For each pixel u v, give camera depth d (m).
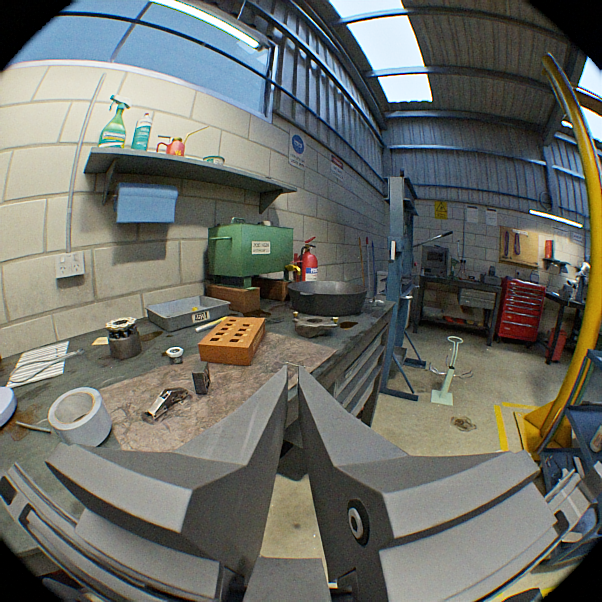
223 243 0.903
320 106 1.590
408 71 1.785
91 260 0.595
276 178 1.365
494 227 2.704
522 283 2.271
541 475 0.575
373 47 1.567
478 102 1.891
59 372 0.332
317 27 1.128
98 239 0.603
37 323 0.421
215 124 0.892
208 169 0.780
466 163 2.672
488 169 2.477
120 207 0.570
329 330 0.738
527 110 1.369
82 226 0.534
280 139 1.312
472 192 2.779
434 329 3.397
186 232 0.935
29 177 0.280
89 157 0.391
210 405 0.349
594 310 0.573
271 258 1.006
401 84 2.204
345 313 0.884
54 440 0.166
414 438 1.277
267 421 0.054
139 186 0.610
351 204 2.426
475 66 1.203
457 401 1.591
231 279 1.213
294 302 0.942
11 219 0.265
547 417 0.875
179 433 0.274
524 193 2.217
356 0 0.789
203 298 0.962
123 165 0.543
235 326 0.608
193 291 1.023
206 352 0.489
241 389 0.405
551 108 0.878
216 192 1.023
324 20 1.142
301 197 1.625
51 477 0.107
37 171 0.301
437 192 3.101
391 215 1.542
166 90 0.602
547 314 2.340
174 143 0.655
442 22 0.727
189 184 0.886
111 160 0.472
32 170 0.280
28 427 0.148
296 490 0.956
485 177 2.568
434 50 1.273
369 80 2.315
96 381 0.353
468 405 1.508
